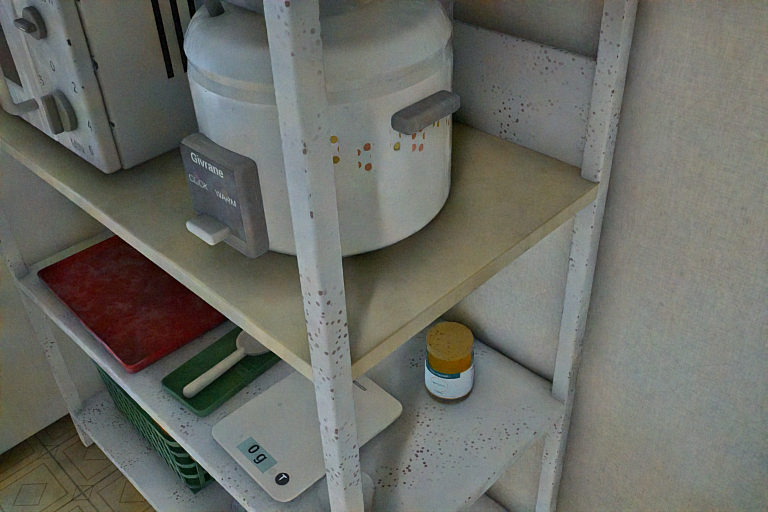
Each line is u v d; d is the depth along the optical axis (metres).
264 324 0.668
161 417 1.060
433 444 1.001
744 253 0.787
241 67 0.607
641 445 1.029
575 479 1.169
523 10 0.846
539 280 1.025
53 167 0.917
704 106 0.746
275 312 0.681
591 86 0.802
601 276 0.943
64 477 1.545
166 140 0.898
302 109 0.469
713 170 0.770
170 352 1.158
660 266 0.871
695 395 0.921
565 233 0.953
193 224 0.693
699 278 0.841
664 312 0.897
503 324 1.123
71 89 0.817
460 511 0.927
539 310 1.053
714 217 0.793
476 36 0.883
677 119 0.773
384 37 0.611
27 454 1.598
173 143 0.907
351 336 0.651
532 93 0.862
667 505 1.046
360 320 0.667
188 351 1.166
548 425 1.035
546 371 1.102
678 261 0.850
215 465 0.989
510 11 0.860
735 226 0.781
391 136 0.643
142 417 1.362
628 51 0.758
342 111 0.612
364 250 0.700
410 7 0.656
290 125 0.482
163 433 1.294
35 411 1.577
